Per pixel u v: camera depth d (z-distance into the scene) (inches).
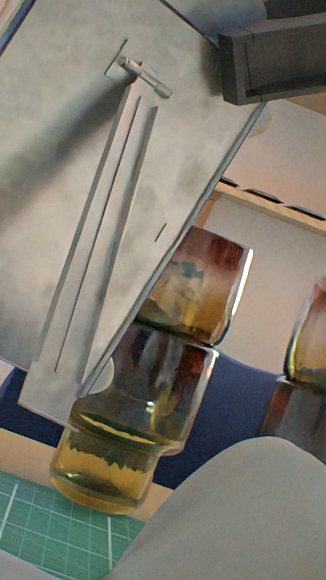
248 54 16.25
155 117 15.57
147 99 15.62
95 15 15.07
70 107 15.33
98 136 15.70
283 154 112.94
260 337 113.61
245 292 113.31
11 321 15.92
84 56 15.19
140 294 16.95
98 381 17.48
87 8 14.97
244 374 33.02
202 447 31.26
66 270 14.42
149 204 16.52
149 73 15.67
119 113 15.21
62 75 15.11
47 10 14.68
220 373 32.70
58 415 14.28
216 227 112.84
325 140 113.14
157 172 16.41
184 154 16.56
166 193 16.61
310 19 16.18
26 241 15.64
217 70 16.35
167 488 29.84
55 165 15.50
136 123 15.41
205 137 16.66
